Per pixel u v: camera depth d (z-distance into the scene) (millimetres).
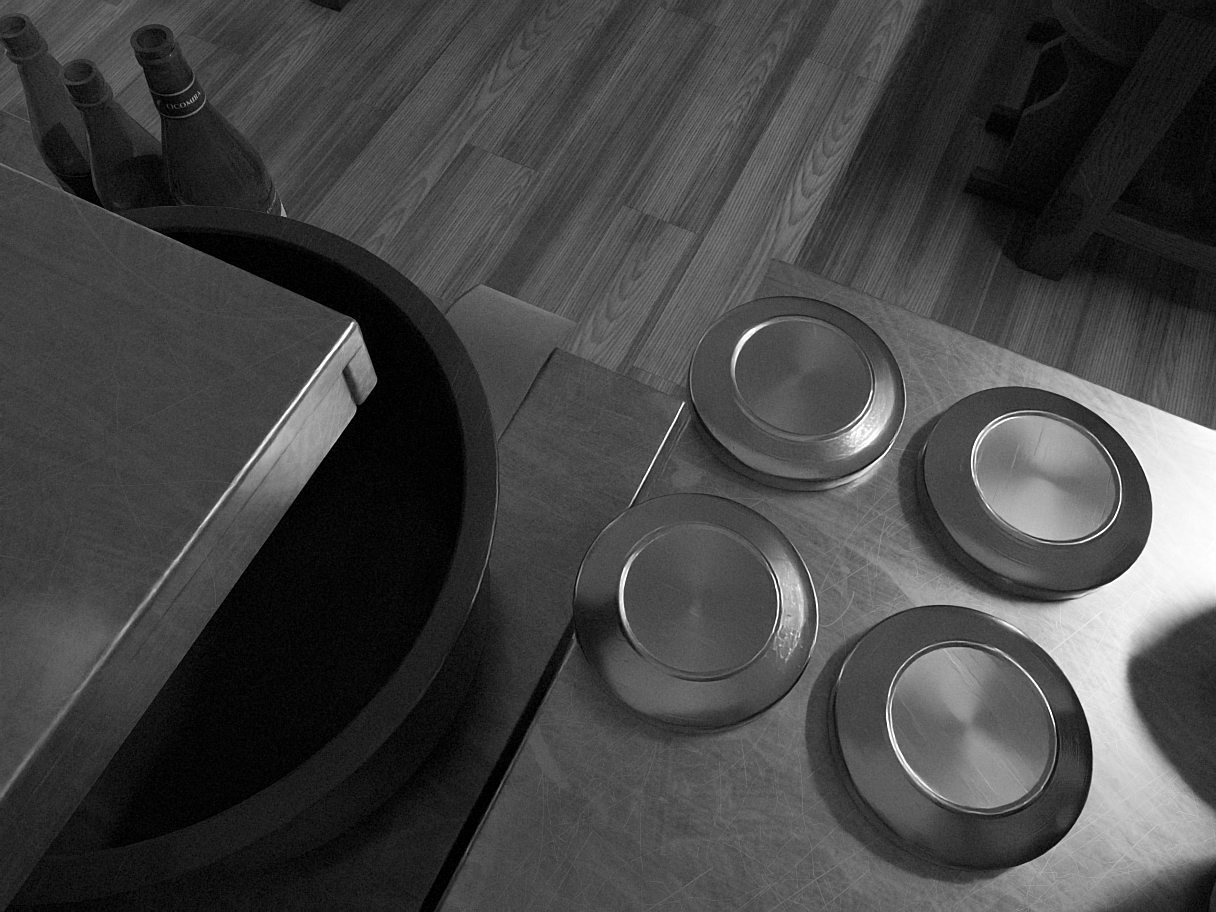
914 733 385
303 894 611
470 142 2057
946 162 2069
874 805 378
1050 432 451
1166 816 390
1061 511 433
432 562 713
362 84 2128
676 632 402
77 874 417
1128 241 1802
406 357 609
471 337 802
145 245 285
